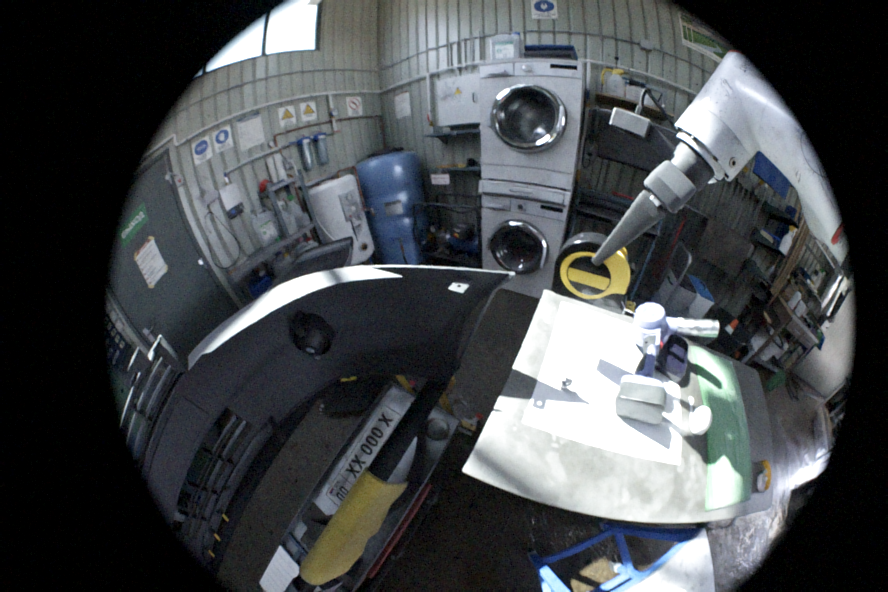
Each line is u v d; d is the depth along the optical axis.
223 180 0.523
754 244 0.728
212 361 0.212
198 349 0.163
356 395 1.040
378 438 0.738
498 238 1.495
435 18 0.502
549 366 0.366
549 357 0.379
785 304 0.540
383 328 0.432
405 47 0.791
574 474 0.234
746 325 1.120
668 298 1.139
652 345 0.306
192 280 0.546
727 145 0.051
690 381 0.308
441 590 0.420
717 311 1.269
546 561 0.434
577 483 0.224
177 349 0.453
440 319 0.380
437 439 0.750
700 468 0.182
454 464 0.917
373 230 1.835
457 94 1.069
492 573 0.501
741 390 0.254
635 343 0.391
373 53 0.807
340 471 0.613
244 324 0.221
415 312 0.382
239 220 0.767
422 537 0.634
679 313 1.134
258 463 0.288
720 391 0.267
